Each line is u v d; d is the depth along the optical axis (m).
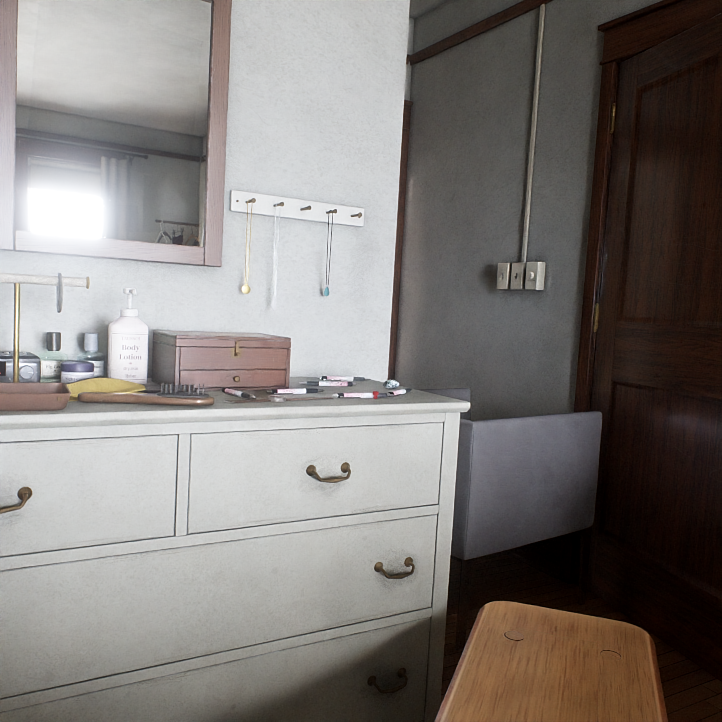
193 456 1.243
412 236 3.778
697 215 2.238
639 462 2.469
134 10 1.566
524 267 3.004
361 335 1.967
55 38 1.491
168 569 1.241
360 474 1.426
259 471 1.311
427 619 1.555
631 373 2.505
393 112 1.947
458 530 2.161
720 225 2.144
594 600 2.646
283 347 1.557
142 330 1.448
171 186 1.646
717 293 2.148
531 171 3.002
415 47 3.762
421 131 3.711
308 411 1.333
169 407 1.231
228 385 1.497
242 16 1.704
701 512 2.184
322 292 1.891
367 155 1.919
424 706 1.581
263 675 1.359
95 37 1.531
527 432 2.274
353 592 1.447
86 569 1.168
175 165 1.646
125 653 1.216
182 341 1.434
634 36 2.541
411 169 3.789
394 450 1.463
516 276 3.027
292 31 1.773
